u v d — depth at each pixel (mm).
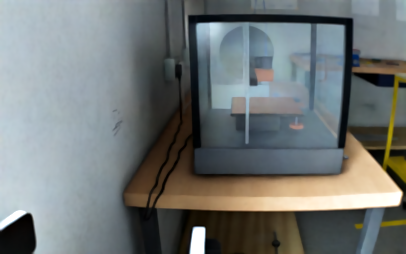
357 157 951
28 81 411
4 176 356
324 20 716
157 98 1178
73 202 545
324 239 1771
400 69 2167
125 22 811
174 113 1506
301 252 1367
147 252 883
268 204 770
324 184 805
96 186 648
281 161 839
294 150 826
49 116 471
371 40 2763
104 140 695
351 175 840
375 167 875
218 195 782
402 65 2415
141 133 979
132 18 866
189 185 835
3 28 343
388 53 2776
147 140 1047
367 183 789
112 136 743
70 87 538
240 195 778
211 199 781
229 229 1577
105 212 690
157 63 1170
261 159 843
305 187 797
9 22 354
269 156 838
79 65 569
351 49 729
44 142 457
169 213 1386
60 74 502
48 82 465
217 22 747
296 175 863
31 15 403
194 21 751
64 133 520
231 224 1618
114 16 731
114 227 740
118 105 781
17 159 387
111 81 732
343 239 1748
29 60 410
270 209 774
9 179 367
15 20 367
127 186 845
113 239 729
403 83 2217
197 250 119
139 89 954
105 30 683
